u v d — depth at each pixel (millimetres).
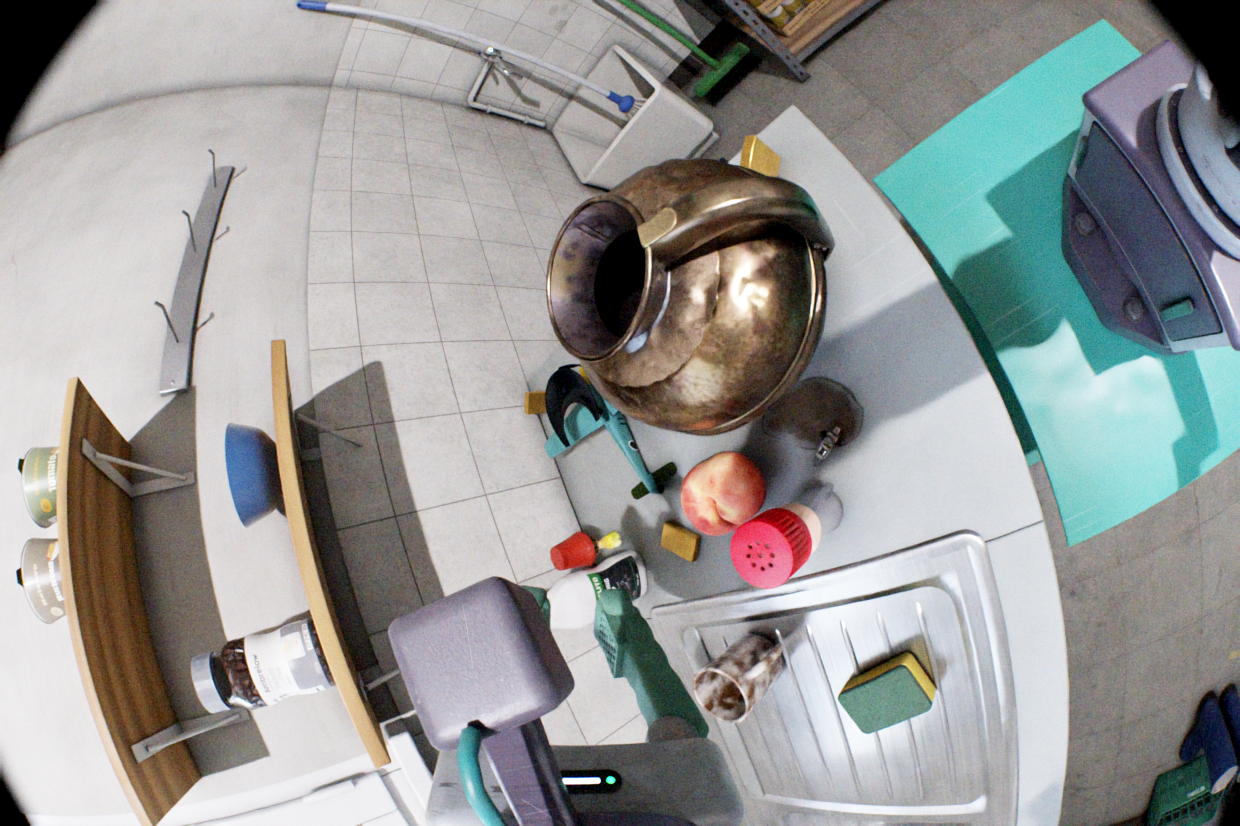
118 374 292
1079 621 623
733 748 531
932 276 272
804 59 877
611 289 405
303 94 641
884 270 303
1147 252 110
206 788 214
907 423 317
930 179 321
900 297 298
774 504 434
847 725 393
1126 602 506
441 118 932
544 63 857
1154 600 428
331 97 693
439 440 615
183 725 234
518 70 969
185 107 376
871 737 369
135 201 308
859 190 297
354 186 666
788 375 269
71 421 151
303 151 608
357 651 432
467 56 843
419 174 795
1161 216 72
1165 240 81
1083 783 480
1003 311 305
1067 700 197
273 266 516
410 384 617
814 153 315
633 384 298
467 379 688
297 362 510
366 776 382
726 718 418
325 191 616
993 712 257
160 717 197
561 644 606
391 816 366
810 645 425
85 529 163
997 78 484
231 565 364
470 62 870
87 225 220
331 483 486
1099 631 567
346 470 507
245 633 346
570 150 1232
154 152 328
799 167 331
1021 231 263
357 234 639
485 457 655
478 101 1034
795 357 261
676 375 269
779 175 349
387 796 379
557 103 1164
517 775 62
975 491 277
